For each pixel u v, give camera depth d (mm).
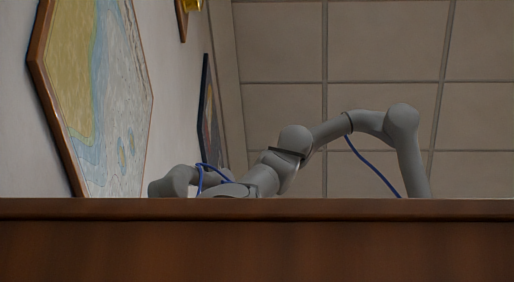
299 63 4845
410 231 1335
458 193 5703
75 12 1986
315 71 4888
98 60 2189
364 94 5018
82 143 2041
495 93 4973
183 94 3688
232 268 1316
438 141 5311
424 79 4907
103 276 1319
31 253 1347
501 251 1309
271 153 1856
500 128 5200
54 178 1910
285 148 1861
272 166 1836
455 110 5094
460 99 5022
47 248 1350
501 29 4601
